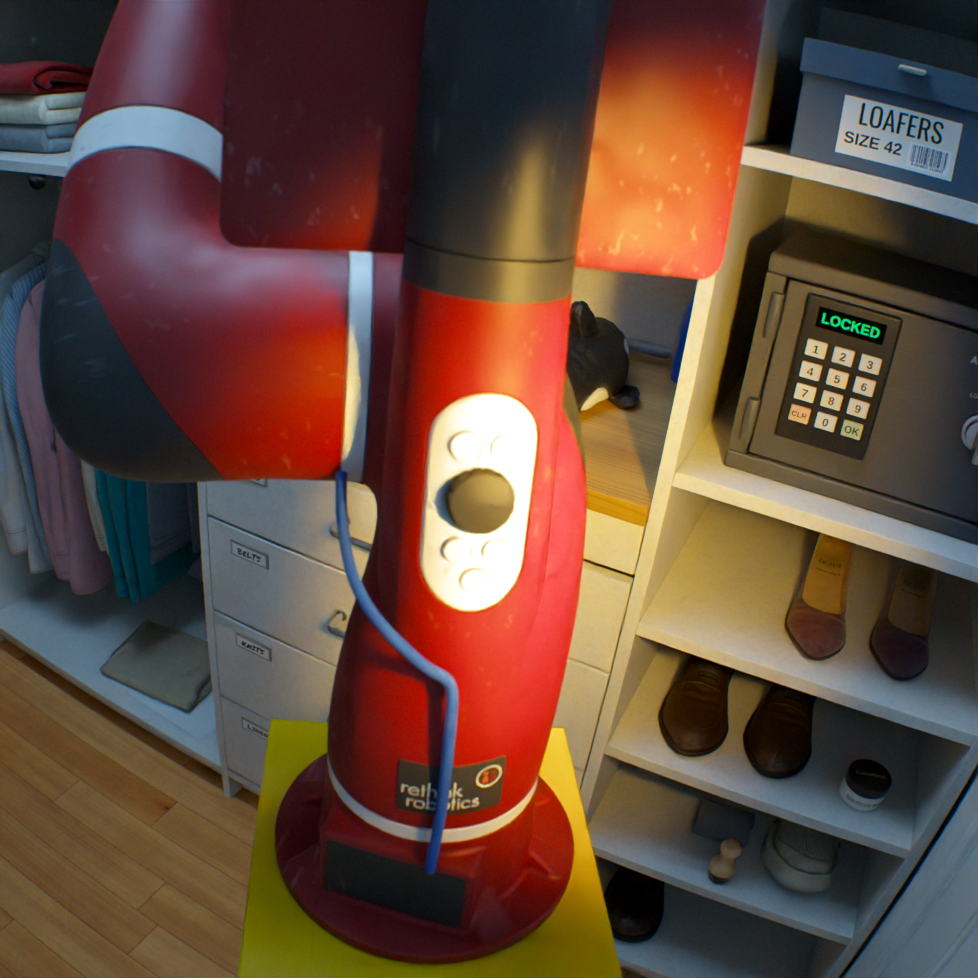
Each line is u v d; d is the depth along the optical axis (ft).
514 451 1.300
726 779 3.540
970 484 2.768
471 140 1.106
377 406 1.431
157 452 1.418
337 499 1.507
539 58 1.051
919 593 3.589
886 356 2.733
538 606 1.485
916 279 2.845
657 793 4.318
